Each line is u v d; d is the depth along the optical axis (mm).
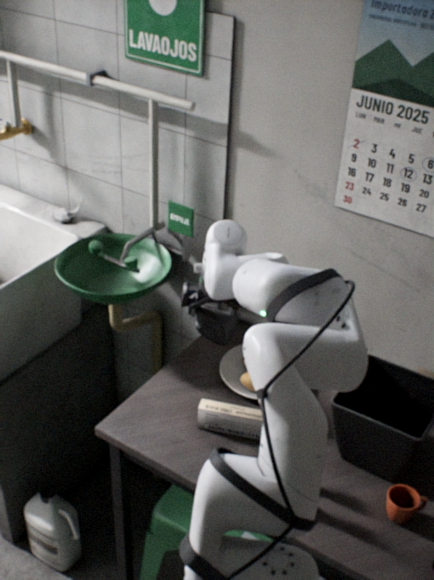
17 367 1879
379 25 1316
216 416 1510
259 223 1696
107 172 1891
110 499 2289
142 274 1809
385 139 1415
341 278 1057
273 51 1467
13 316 1786
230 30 1491
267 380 902
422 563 1283
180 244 1862
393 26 1303
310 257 1658
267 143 1580
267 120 1552
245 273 1110
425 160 1389
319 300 1026
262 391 897
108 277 1818
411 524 1354
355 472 1457
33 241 2035
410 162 1408
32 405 1972
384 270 1562
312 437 893
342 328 1005
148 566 1786
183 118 1667
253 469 911
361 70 1377
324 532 1332
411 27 1285
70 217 1982
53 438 2116
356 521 1355
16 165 2089
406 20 1284
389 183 1455
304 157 1543
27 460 2041
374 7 1306
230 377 1669
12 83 1870
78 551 2078
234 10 1473
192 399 1615
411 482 1440
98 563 2092
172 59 1600
